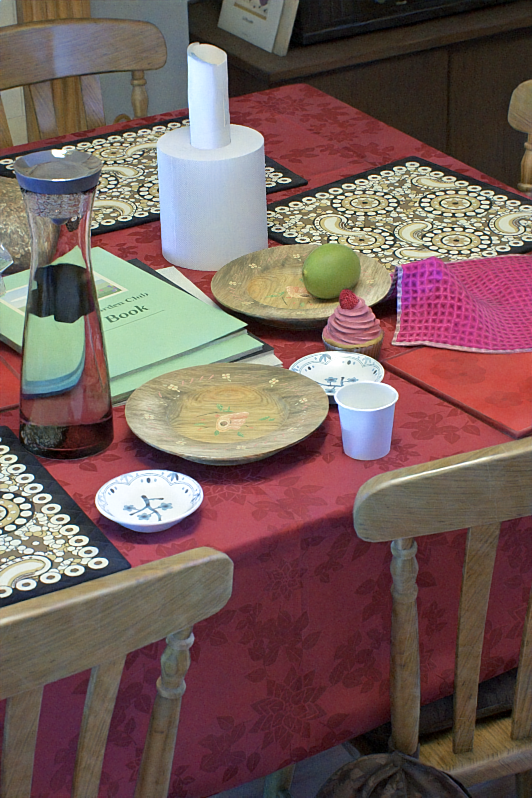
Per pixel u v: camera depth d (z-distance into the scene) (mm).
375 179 2652
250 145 2397
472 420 2066
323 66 3704
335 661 1989
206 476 1980
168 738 1802
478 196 2589
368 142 2785
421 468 1812
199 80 2349
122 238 2513
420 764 2020
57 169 1934
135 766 1904
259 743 1969
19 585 1809
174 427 2033
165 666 1756
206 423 2042
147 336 2217
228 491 1953
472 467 1808
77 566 1834
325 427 2062
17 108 3556
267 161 2720
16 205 2416
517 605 2084
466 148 3991
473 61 3917
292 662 1959
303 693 1982
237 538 1876
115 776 1895
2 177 2474
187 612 1716
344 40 3801
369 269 2333
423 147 2762
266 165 2708
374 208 2564
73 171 1929
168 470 1993
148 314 2266
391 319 2283
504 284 2318
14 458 2015
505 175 4068
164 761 1817
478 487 1824
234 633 1908
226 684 1925
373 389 2018
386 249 2448
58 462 2014
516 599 2081
